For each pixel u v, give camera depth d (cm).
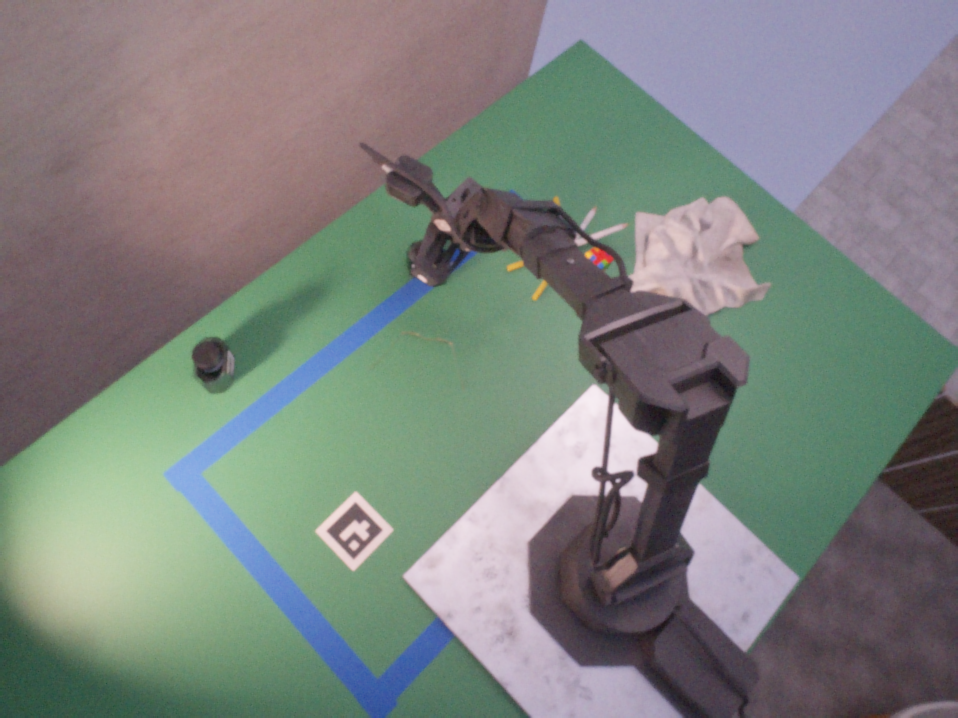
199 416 86.1
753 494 90.3
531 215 68.2
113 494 81.5
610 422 62.0
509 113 109.2
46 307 100.8
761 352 98.2
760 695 157.9
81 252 98.1
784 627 164.1
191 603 78.1
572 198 104.5
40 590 76.9
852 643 164.5
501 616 79.6
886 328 102.1
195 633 77.1
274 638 77.8
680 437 48.8
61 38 72.8
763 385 96.3
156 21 80.1
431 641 79.4
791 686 159.3
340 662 77.6
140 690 74.4
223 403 87.0
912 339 101.8
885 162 602.2
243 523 81.9
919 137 617.6
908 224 579.5
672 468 52.2
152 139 92.9
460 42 136.0
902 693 161.5
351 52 112.1
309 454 85.8
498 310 96.1
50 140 80.8
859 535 174.6
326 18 101.7
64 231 92.8
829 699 159.2
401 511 84.5
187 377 87.7
